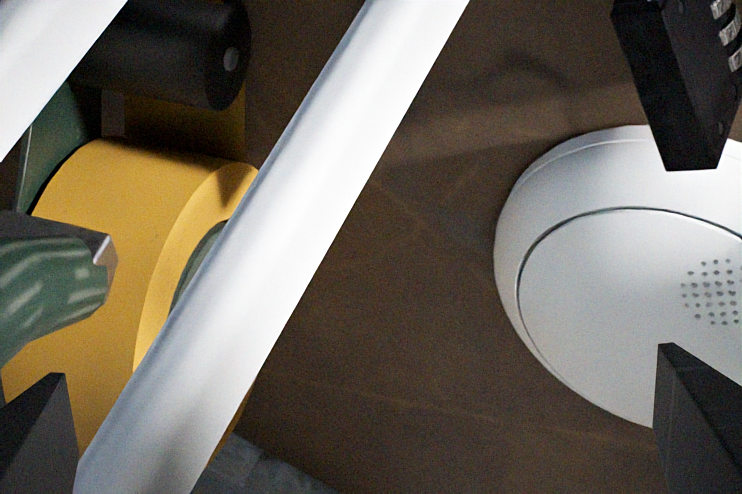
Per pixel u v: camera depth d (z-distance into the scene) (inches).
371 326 26.23
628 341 22.12
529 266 22.39
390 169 23.69
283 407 28.59
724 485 5.69
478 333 25.40
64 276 20.39
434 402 26.95
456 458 27.76
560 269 22.01
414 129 22.99
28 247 20.10
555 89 21.57
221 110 22.47
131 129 24.33
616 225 21.24
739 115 20.74
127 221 22.14
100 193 22.49
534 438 26.64
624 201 21.09
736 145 20.92
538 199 21.92
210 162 23.17
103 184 22.62
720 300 21.16
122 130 25.25
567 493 27.31
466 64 21.84
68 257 20.72
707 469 5.89
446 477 28.23
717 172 20.69
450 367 26.20
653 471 26.11
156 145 23.83
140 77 22.16
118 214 22.23
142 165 22.94
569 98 21.59
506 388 26.04
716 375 6.16
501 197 23.26
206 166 23.02
